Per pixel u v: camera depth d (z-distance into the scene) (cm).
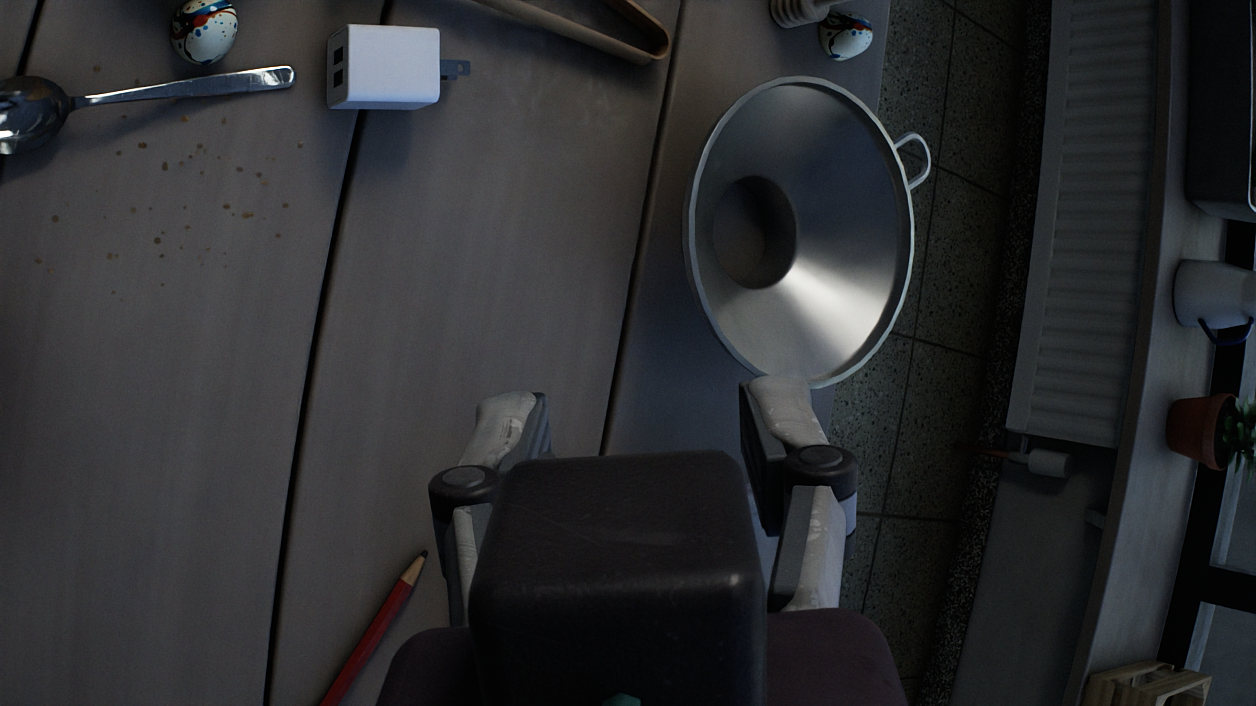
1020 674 163.1
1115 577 134.0
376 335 41.5
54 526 34.7
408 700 9.5
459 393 43.7
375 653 42.4
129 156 35.3
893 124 163.7
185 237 36.9
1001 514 174.0
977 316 179.1
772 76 51.5
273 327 39.1
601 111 46.3
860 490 165.7
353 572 41.6
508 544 8.1
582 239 46.3
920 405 172.1
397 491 42.5
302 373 39.9
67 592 35.0
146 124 35.6
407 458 42.6
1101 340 151.8
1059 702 154.9
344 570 41.4
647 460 9.4
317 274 39.9
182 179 36.6
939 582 179.9
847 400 162.2
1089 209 156.5
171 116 36.1
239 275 38.2
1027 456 163.4
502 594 7.5
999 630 169.1
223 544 38.5
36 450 34.2
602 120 46.3
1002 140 180.3
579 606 7.4
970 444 175.3
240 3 37.0
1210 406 131.6
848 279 49.7
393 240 41.5
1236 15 129.7
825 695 9.1
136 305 36.0
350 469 41.3
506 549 8.0
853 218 49.7
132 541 36.5
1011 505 172.5
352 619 41.7
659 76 47.8
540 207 45.0
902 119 164.8
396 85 37.9
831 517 14.6
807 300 49.4
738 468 9.4
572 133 45.6
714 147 44.0
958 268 175.1
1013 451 166.3
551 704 7.7
